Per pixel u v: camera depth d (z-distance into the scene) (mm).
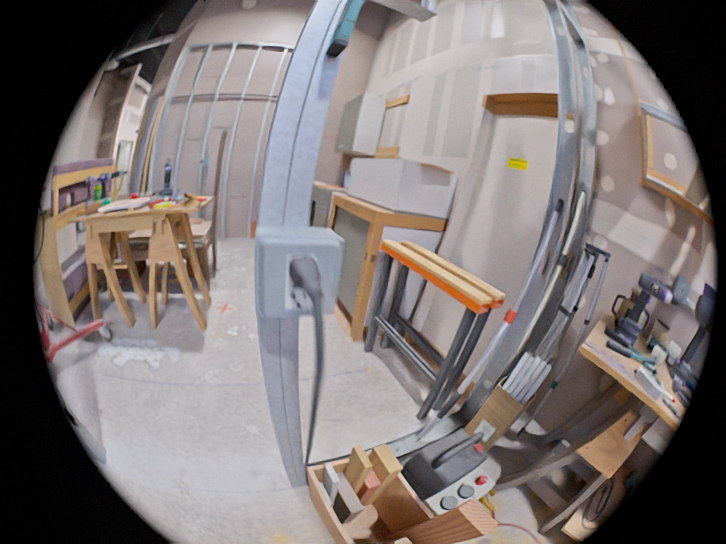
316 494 414
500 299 875
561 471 624
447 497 463
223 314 1543
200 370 1008
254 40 1859
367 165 1668
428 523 275
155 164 2016
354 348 1570
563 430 735
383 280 1378
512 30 873
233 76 2103
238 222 3090
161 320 1216
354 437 924
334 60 219
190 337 1204
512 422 715
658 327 426
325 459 778
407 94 2137
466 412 1103
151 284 1023
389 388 1277
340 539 295
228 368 1108
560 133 643
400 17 2063
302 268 226
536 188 1030
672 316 371
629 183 589
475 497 460
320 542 382
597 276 822
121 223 757
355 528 468
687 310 274
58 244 754
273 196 267
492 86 1240
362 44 2560
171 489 319
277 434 434
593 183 787
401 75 2199
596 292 674
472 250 1394
